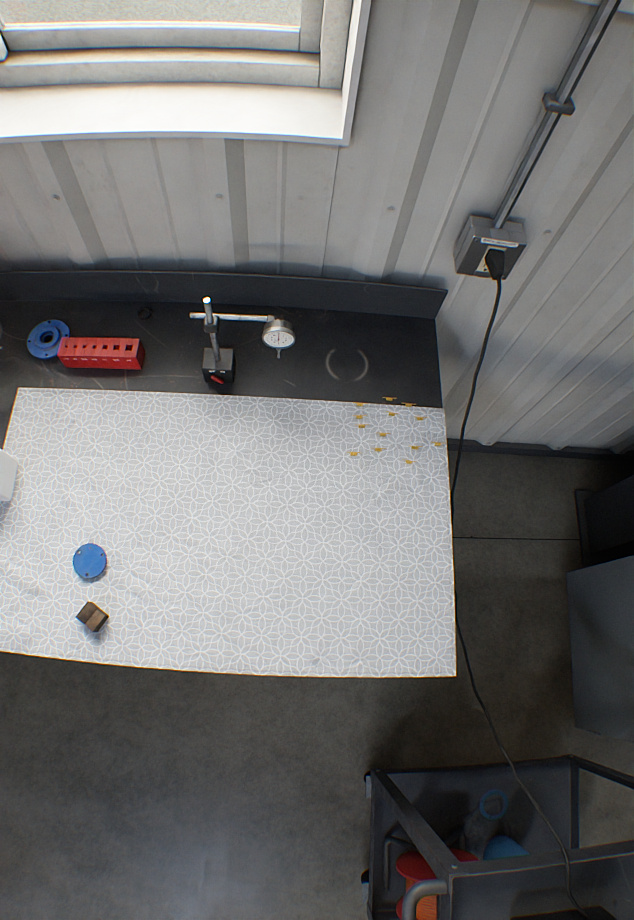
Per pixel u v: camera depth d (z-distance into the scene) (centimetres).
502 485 190.3
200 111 69.8
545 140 64.3
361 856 143.1
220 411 98.3
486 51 56.2
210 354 96.3
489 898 72.5
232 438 96.6
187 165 76.8
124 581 86.0
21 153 71.1
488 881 73.6
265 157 75.5
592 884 73.8
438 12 50.7
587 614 155.5
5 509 88.3
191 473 93.6
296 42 69.4
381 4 51.6
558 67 57.0
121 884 134.1
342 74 71.2
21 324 102.0
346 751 154.8
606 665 141.4
